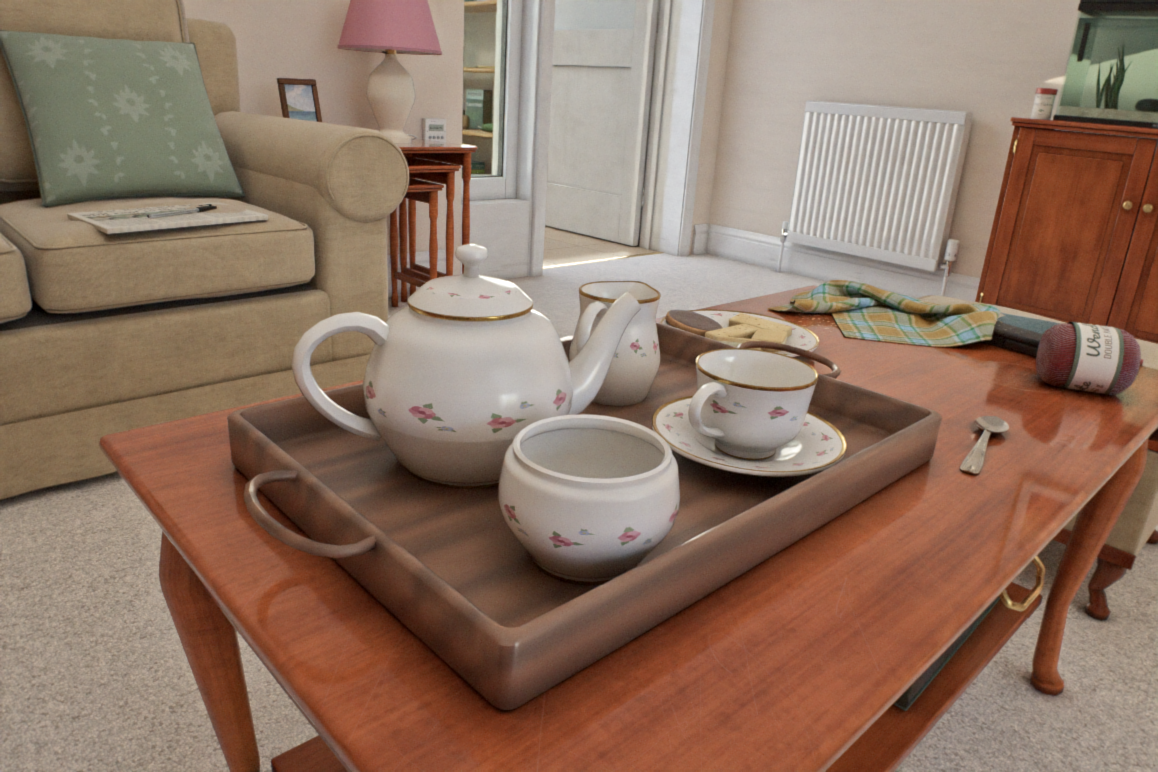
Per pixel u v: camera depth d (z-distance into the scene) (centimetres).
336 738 32.8
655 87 371.1
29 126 152.3
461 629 35.1
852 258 338.0
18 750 83.9
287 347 158.0
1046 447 66.7
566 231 429.8
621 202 395.4
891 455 56.1
